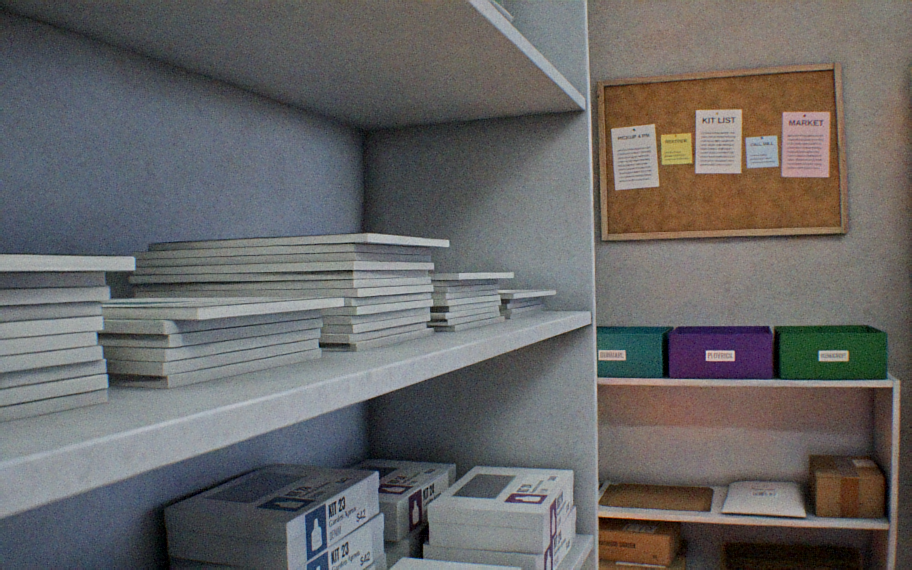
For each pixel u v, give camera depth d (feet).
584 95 3.675
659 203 8.704
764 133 8.323
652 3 8.754
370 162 4.041
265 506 2.532
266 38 2.423
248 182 3.110
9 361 0.987
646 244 8.806
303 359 1.711
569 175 3.702
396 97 3.316
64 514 2.184
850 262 8.090
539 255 3.752
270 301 1.566
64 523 2.182
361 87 3.119
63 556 2.168
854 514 7.033
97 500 2.311
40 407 1.037
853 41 8.046
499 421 3.823
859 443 7.955
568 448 3.711
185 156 2.750
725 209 8.469
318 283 1.951
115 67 2.421
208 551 2.453
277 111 3.311
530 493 3.236
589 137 3.674
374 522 2.933
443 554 3.088
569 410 3.709
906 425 7.901
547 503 3.089
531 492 3.251
